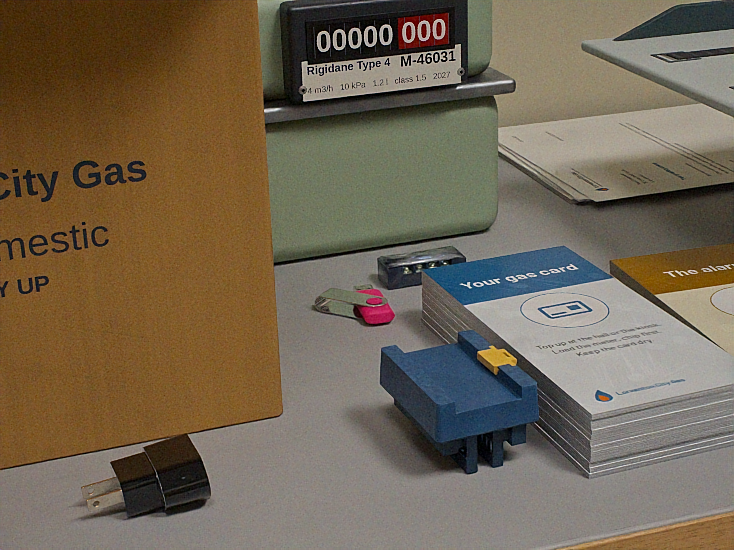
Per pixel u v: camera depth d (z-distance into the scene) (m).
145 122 0.657
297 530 0.632
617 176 1.085
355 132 0.926
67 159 0.650
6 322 0.667
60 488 0.674
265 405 0.731
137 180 0.665
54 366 0.683
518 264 0.839
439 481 0.669
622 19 1.255
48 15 0.625
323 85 0.885
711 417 0.682
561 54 1.248
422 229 0.969
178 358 0.705
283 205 0.926
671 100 1.300
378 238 0.961
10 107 0.633
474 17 0.929
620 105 1.285
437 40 0.900
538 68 1.246
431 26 0.895
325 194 0.934
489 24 0.939
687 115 1.246
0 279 0.659
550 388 0.692
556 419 0.691
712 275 0.839
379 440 0.709
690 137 1.180
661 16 0.985
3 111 0.632
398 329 0.840
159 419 0.713
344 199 0.940
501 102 1.246
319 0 0.876
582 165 1.115
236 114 0.671
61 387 0.688
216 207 0.684
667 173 1.089
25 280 0.663
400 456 0.693
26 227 0.654
